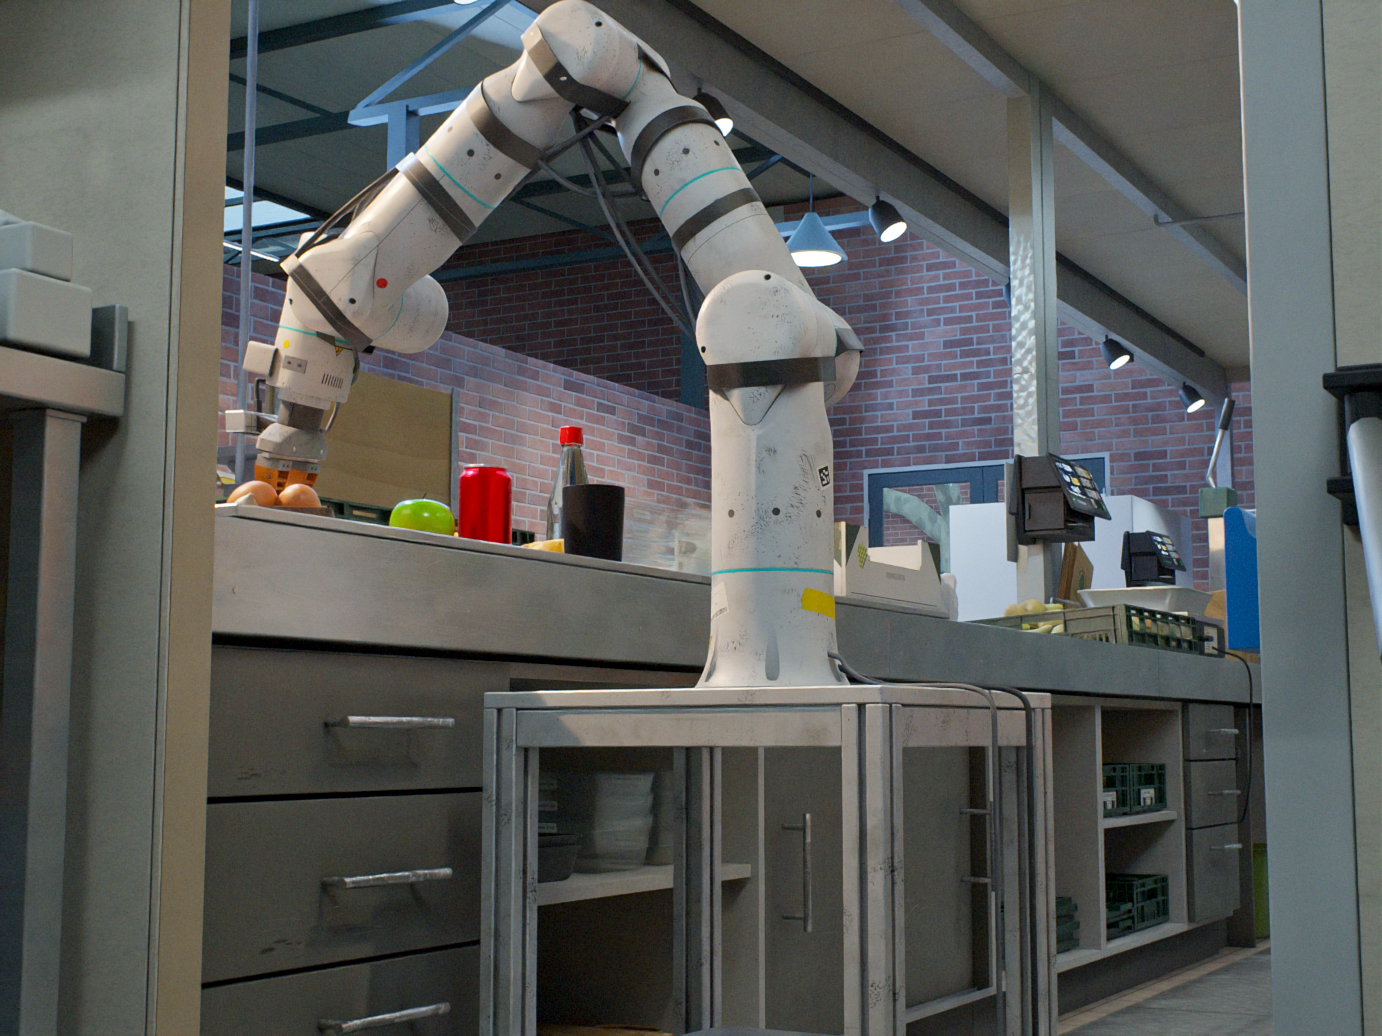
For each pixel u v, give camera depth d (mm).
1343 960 1178
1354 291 1215
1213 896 4796
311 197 13187
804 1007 2825
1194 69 5761
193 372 1698
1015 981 1944
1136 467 11863
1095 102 6058
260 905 1790
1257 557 1229
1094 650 3997
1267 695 1216
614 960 2805
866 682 1882
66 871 1677
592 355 13827
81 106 1769
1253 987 4353
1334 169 1228
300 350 2294
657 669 3107
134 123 1735
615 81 2095
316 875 1861
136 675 1663
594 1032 2656
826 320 1986
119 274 1723
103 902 1653
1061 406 12131
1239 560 1335
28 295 1610
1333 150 1230
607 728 1831
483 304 14328
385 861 1955
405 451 5730
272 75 10768
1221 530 6290
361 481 5541
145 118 1729
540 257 12729
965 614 10010
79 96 1772
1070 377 12125
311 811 1860
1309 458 1220
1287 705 1210
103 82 1759
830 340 1988
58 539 1642
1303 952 1189
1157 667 4403
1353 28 1232
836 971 2928
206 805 1737
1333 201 1227
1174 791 4673
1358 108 1225
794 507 1919
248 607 1771
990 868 3508
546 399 10462
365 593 1920
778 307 1922
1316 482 1216
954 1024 3418
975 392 12416
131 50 1746
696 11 5248
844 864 1681
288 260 2171
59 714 1632
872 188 6344
